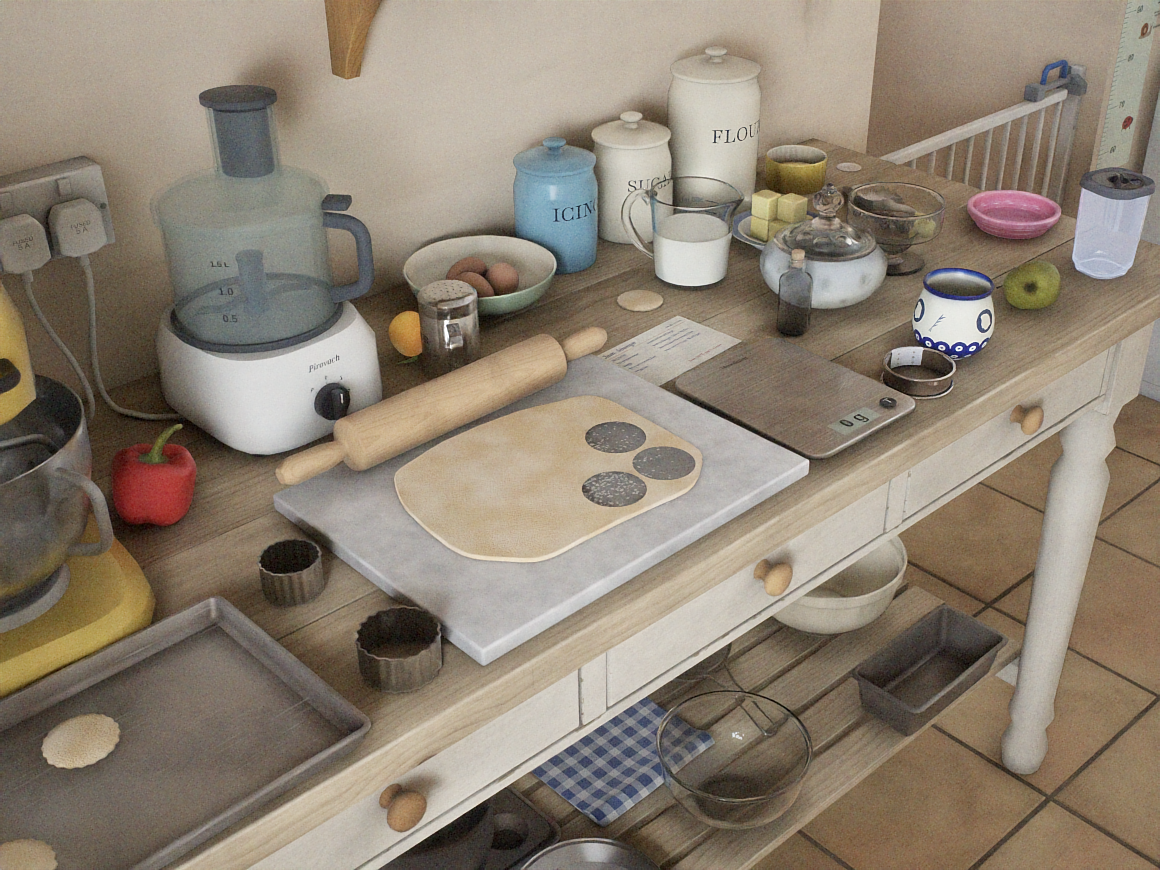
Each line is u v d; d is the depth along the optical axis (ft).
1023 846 6.842
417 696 3.601
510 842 6.035
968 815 7.020
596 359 5.069
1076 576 6.566
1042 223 6.031
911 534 9.136
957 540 9.071
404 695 3.605
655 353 5.225
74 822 3.233
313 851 3.619
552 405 4.749
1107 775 7.246
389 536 4.121
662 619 4.314
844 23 7.183
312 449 4.298
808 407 4.746
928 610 7.408
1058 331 5.340
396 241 5.737
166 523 4.238
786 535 4.353
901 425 4.749
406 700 3.588
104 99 4.662
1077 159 9.678
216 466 4.581
